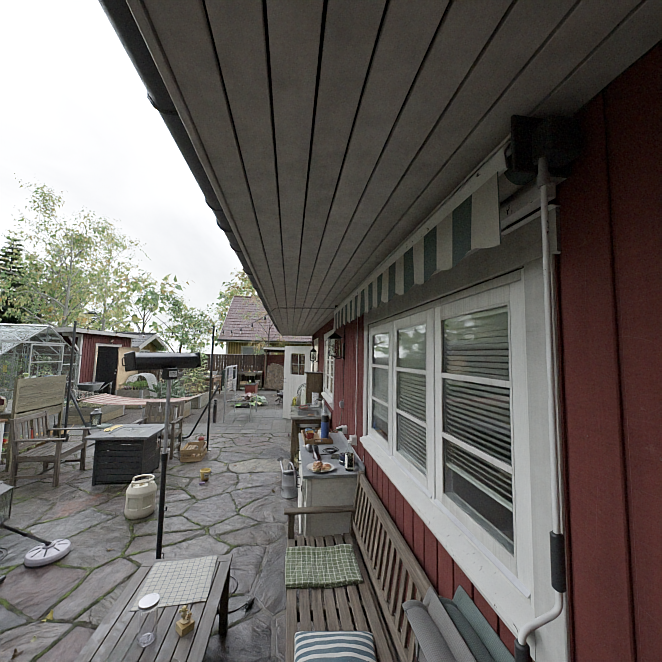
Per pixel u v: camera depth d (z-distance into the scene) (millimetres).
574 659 701
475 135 815
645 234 582
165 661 1365
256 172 1003
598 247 671
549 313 661
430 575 1383
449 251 972
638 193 596
